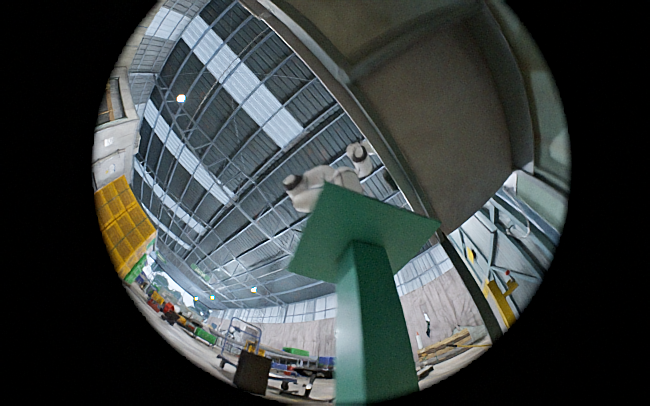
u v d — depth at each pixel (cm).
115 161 141.8
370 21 21.7
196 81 362.8
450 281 335.2
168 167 490.3
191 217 622.0
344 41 23.5
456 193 47.9
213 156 505.3
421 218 34.7
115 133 117.2
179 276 793.0
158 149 441.6
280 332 504.9
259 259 654.5
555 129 13.8
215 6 245.1
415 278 451.7
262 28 331.0
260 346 166.5
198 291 786.0
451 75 34.8
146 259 139.9
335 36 23.2
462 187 47.1
